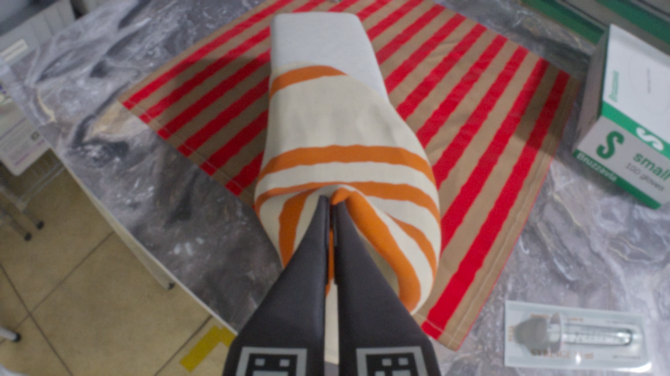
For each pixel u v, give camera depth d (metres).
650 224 0.335
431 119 0.385
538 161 0.366
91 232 1.112
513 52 0.464
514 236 0.318
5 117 0.883
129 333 0.960
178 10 0.473
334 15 0.332
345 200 0.173
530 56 0.464
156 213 0.311
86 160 0.335
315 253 0.126
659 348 0.264
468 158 0.361
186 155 0.343
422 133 0.374
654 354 0.261
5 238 1.066
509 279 0.298
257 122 0.369
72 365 0.888
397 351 0.083
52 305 0.972
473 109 0.398
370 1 0.500
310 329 0.092
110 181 0.325
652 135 0.316
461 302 0.285
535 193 0.344
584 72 0.463
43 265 1.034
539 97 0.420
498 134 0.381
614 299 0.289
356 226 0.177
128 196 0.318
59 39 0.440
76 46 0.430
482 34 0.479
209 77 0.400
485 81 0.425
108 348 0.930
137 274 1.055
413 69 0.426
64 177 1.213
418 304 0.223
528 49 0.474
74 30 0.450
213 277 0.286
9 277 0.998
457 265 0.302
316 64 0.275
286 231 0.203
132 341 0.949
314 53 0.291
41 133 0.350
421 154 0.252
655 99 0.350
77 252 1.071
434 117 0.387
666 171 0.308
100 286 1.023
